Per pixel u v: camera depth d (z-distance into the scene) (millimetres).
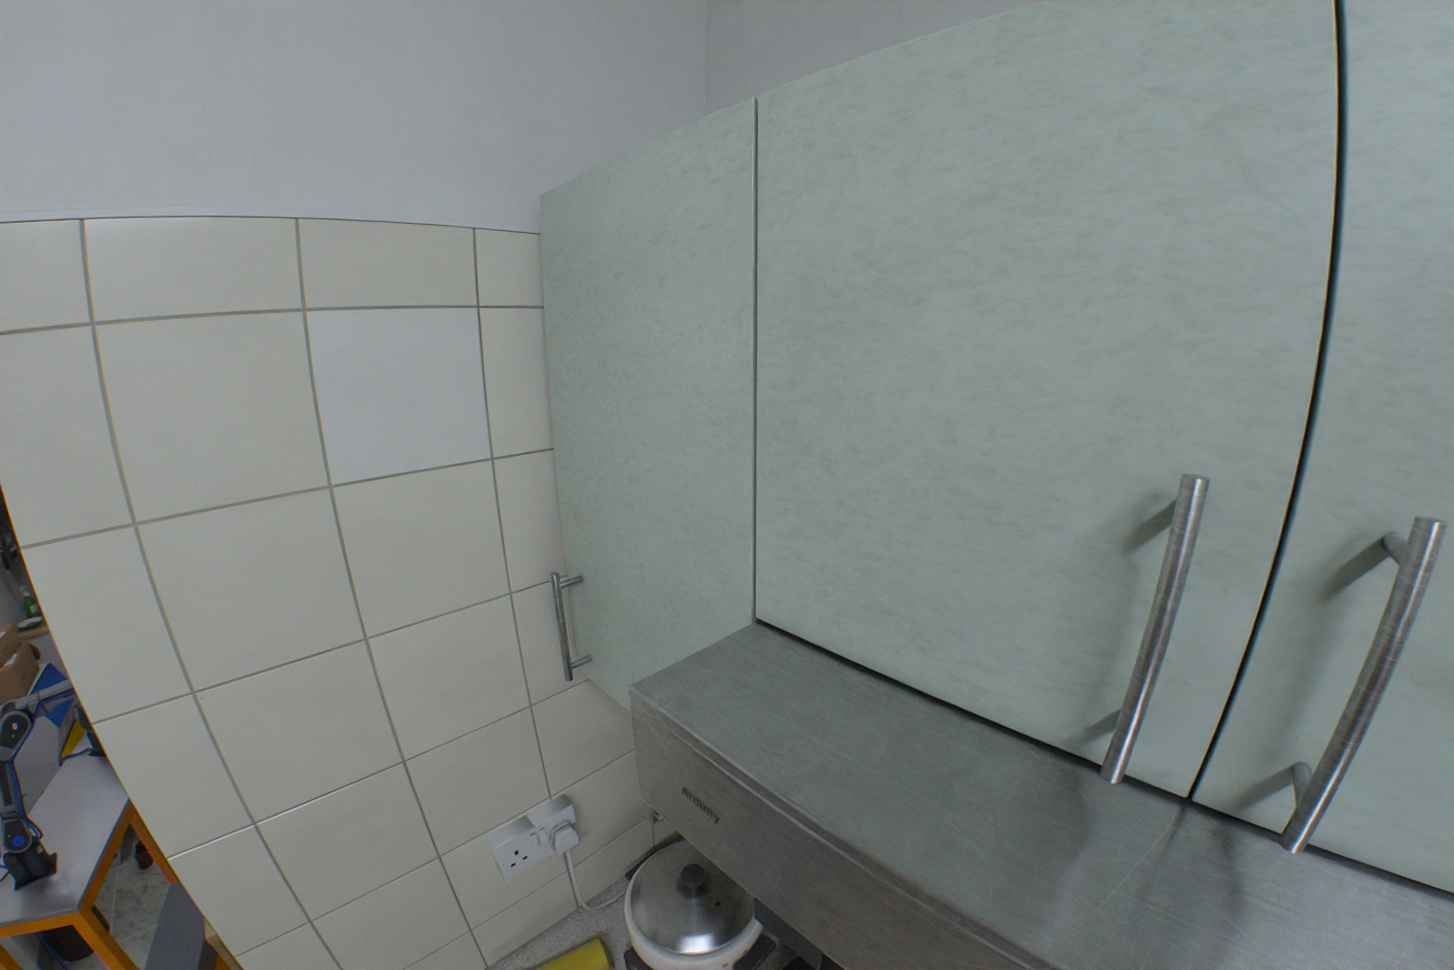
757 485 445
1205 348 218
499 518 707
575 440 649
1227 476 222
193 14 335
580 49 637
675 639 580
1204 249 209
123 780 402
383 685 619
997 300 284
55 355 328
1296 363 193
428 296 582
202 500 446
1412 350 159
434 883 702
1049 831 249
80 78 286
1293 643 209
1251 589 221
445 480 642
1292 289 187
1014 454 296
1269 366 201
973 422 309
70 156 300
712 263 430
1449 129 129
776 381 409
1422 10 121
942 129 281
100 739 385
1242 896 193
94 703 381
